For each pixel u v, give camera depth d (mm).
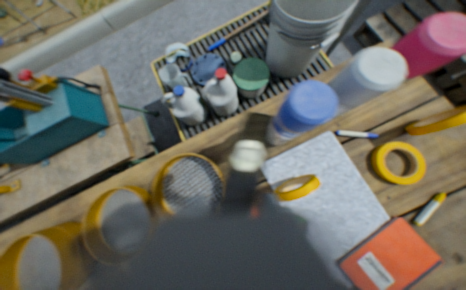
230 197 96
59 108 573
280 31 575
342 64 451
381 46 446
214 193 428
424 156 382
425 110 401
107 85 796
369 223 367
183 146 465
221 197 97
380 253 344
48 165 741
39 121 574
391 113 410
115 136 725
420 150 386
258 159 106
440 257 343
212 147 453
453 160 373
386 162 390
